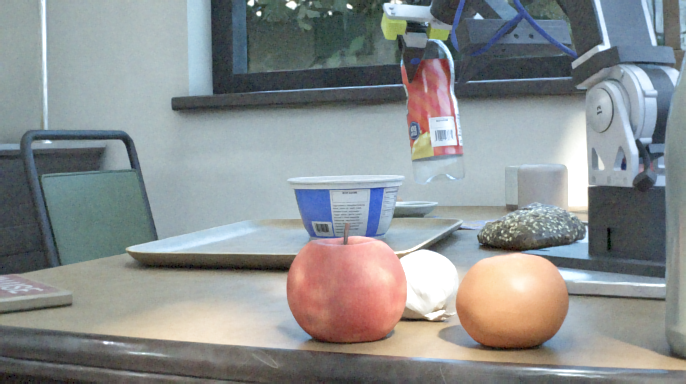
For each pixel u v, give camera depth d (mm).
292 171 1888
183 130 1983
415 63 1097
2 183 1748
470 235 1150
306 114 1869
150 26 2002
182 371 545
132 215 1724
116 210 1677
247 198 1932
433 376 486
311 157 1870
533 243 954
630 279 673
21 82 2152
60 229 1509
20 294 674
